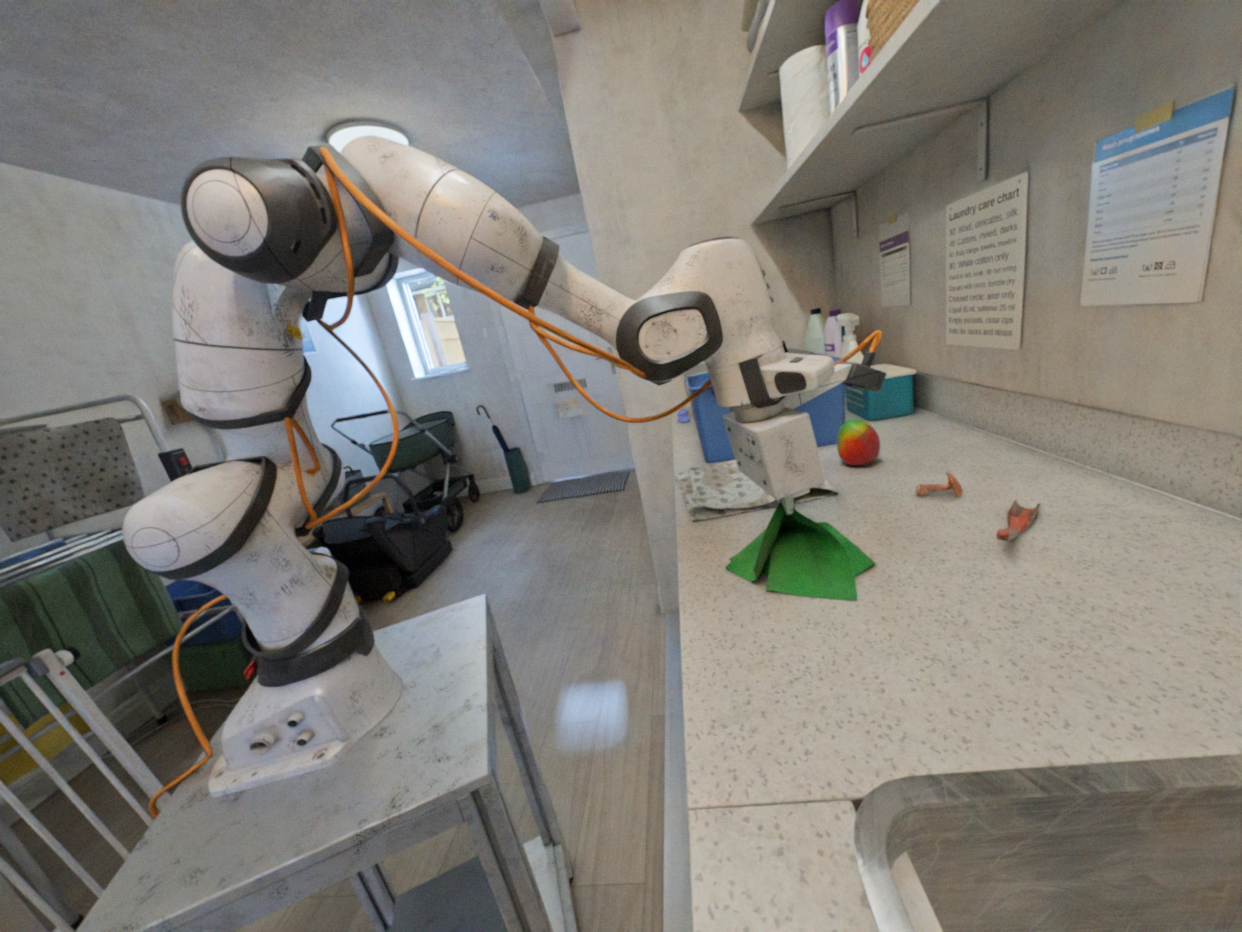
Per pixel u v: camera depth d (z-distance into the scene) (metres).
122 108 1.579
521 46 1.484
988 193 0.775
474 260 0.440
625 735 1.401
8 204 1.750
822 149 0.853
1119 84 0.545
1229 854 0.274
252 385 0.475
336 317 3.387
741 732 0.350
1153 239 0.532
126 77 1.443
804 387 0.445
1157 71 0.503
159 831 0.504
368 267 0.475
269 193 0.375
